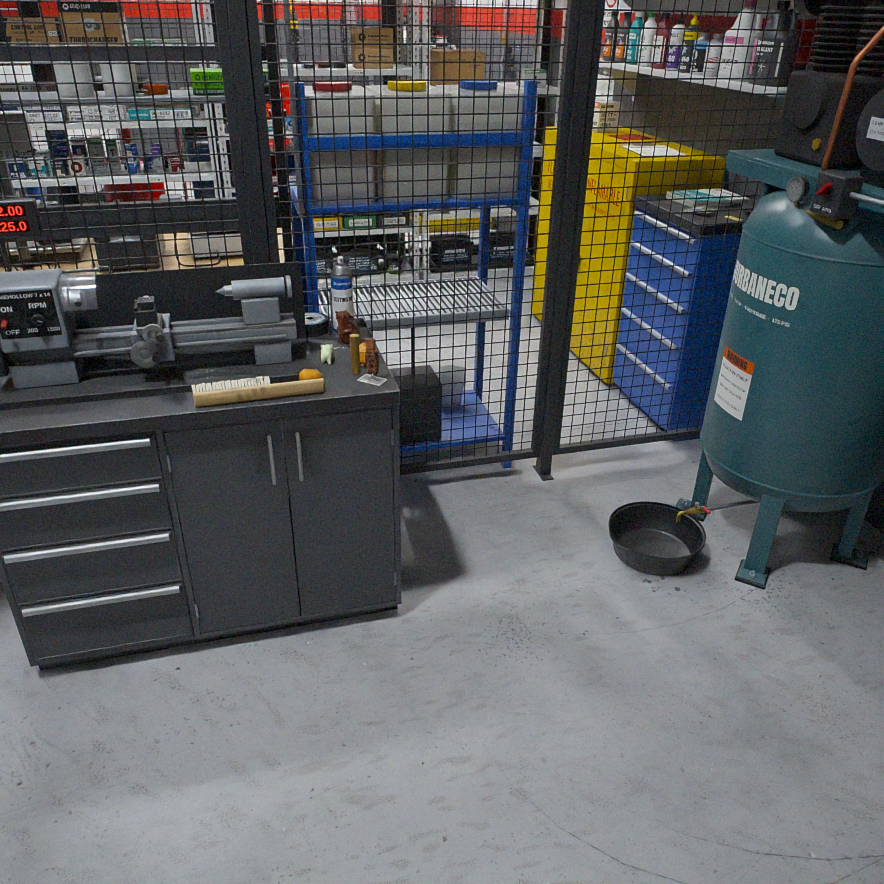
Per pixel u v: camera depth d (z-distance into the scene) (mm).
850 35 2247
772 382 2365
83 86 2306
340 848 1800
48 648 2176
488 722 2123
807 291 2198
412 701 2183
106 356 2208
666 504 2870
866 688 2249
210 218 2488
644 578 2667
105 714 2125
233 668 2279
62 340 1970
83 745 2035
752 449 2491
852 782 1974
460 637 2406
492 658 2331
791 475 2449
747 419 2473
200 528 2119
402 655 2335
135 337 2006
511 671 2287
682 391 3246
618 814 1887
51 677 2236
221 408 1949
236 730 2086
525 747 2054
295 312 2306
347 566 2317
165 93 2389
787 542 2859
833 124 2141
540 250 4593
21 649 2330
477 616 2489
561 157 2604
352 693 2204
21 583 2055
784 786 1962
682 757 2033
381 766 1995
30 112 4299
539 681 2254
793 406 2352
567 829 1851
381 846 1806
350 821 1860
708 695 2218
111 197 5249
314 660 2312
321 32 8986
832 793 1946
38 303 1912
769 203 2314
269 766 1990
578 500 3079
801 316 2234
